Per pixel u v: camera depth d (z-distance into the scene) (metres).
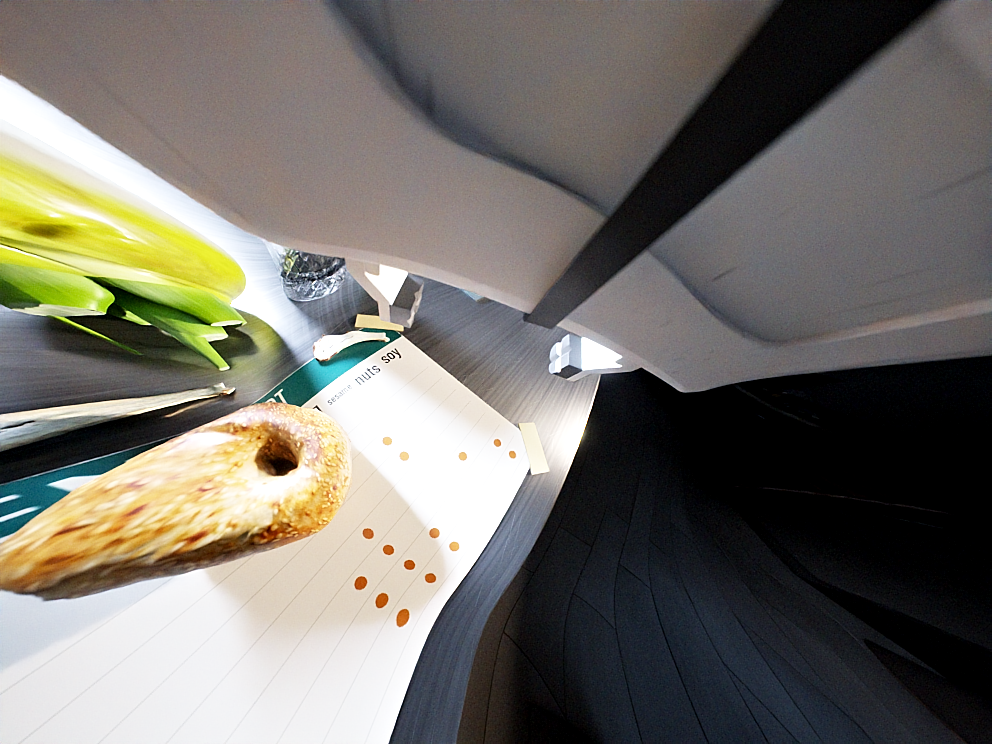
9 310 0.118
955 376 1.644
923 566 1.501
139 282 0.110
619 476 1.460
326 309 0.198
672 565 1.166
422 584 0.108
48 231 0.099
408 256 0.051
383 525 0.123
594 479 1.359
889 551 1.543
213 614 0.079
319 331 0.182
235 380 0.124
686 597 1.081
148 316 0.114
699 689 0.880
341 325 0.196
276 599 0.083
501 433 0.198
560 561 0.961
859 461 2.026
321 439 0.108
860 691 1.252
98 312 0.108
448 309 0.268
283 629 0.081
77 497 0.072
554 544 1.015
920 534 1.550
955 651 1.464
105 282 0.110
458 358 0.230
